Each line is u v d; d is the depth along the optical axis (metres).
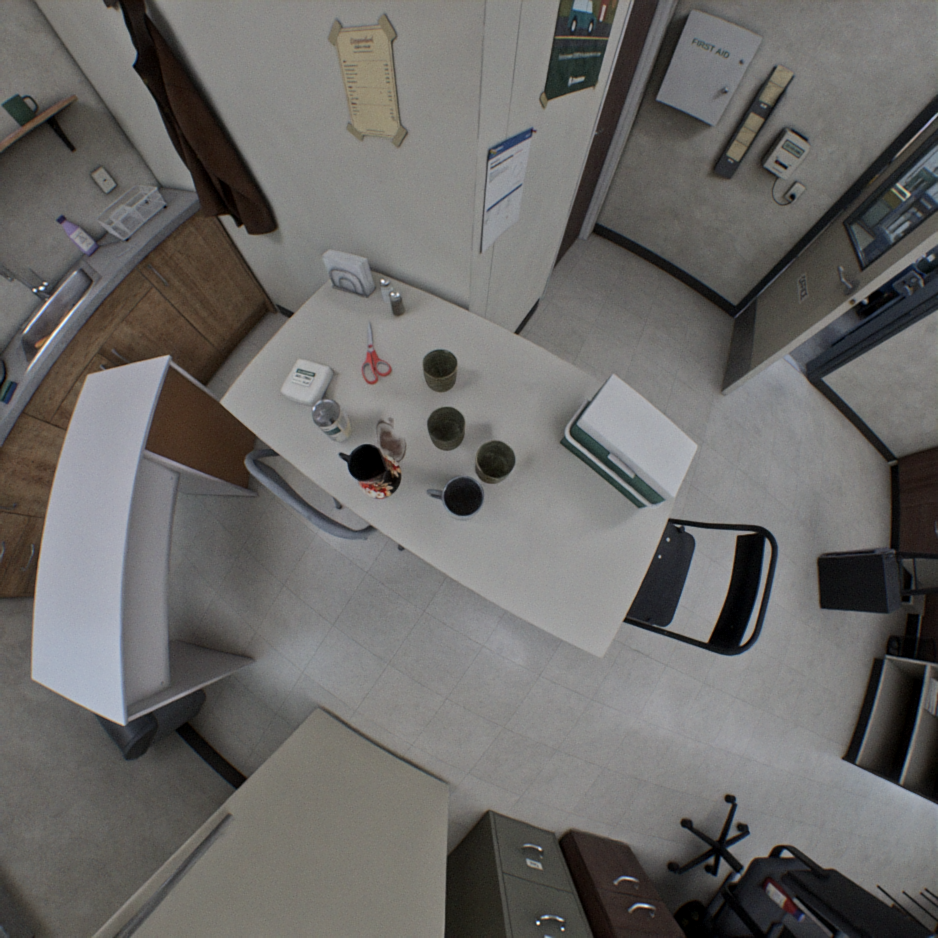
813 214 0.977
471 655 1.244
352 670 1.204
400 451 0.738
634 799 0.979
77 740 0.544
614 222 1.904
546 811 0.982
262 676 1.161
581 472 0.732
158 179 0.938
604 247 2.031
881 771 0.730
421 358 0.814
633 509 0.707
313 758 0.793
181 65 0.370
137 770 0.636
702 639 1.241
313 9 0.245
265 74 0.379
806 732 0.999
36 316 0.724
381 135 0.468
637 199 1.643
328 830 0.538
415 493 0.711
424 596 1.320
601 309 1.818
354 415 0.763
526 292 1.366
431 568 1.358
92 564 0.594
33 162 0.450
